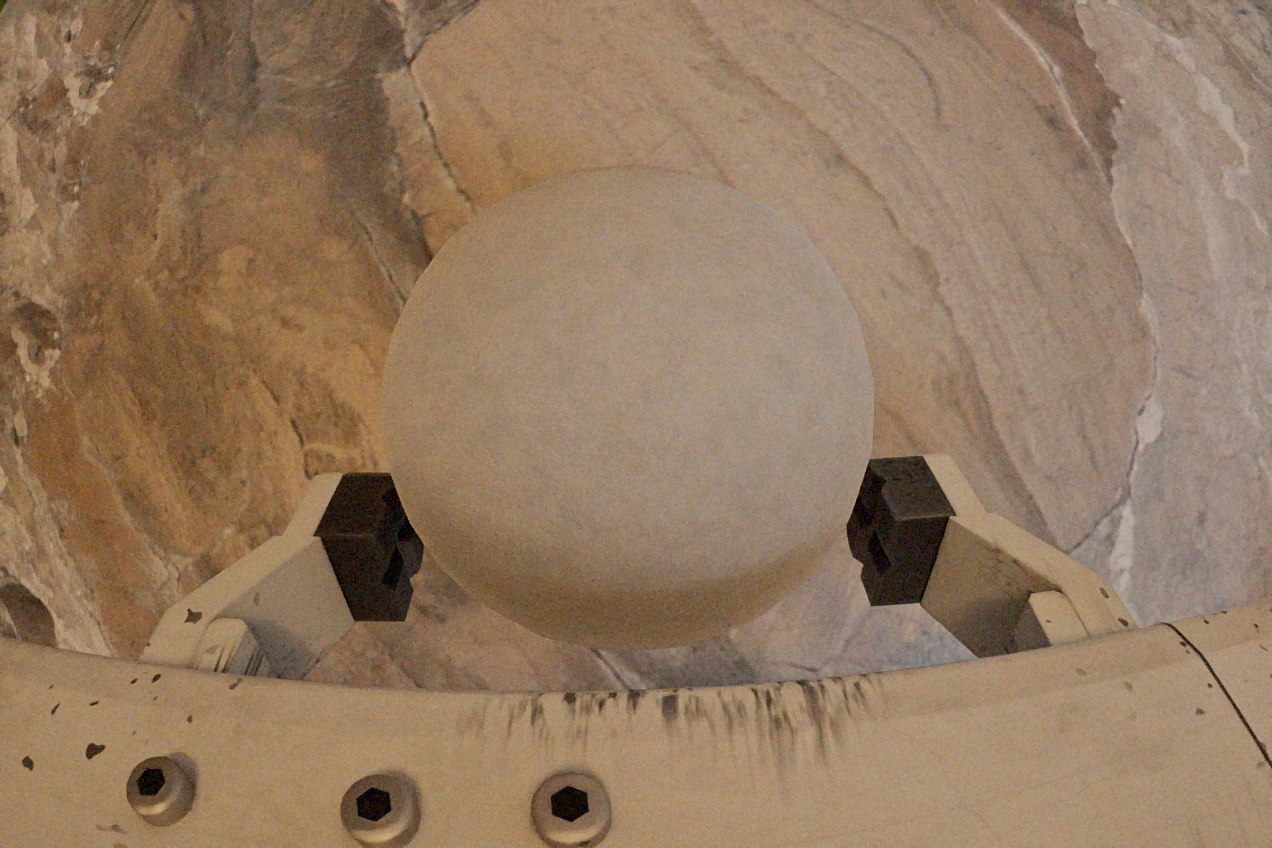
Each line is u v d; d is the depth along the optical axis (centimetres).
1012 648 7.6
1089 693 5.3
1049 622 7.0
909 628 16.4
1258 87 16.3
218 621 7.2
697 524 7.1
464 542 7.7
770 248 7.8
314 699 5.7
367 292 17.8
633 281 7.0
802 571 8.7
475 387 7.1
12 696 5.0
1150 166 16.5
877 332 16.9
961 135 17.0
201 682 5.7
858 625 16.5
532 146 17.7
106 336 18.4
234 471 17.8
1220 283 16.2
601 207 7.6
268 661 8.3
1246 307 16.1
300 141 18.3
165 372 18.2
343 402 17.7
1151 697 5.1
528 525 7.2
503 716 5.6
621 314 6.9
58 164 19.1
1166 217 16.4
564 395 6.8
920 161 17.0
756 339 7.2
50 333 18.7
